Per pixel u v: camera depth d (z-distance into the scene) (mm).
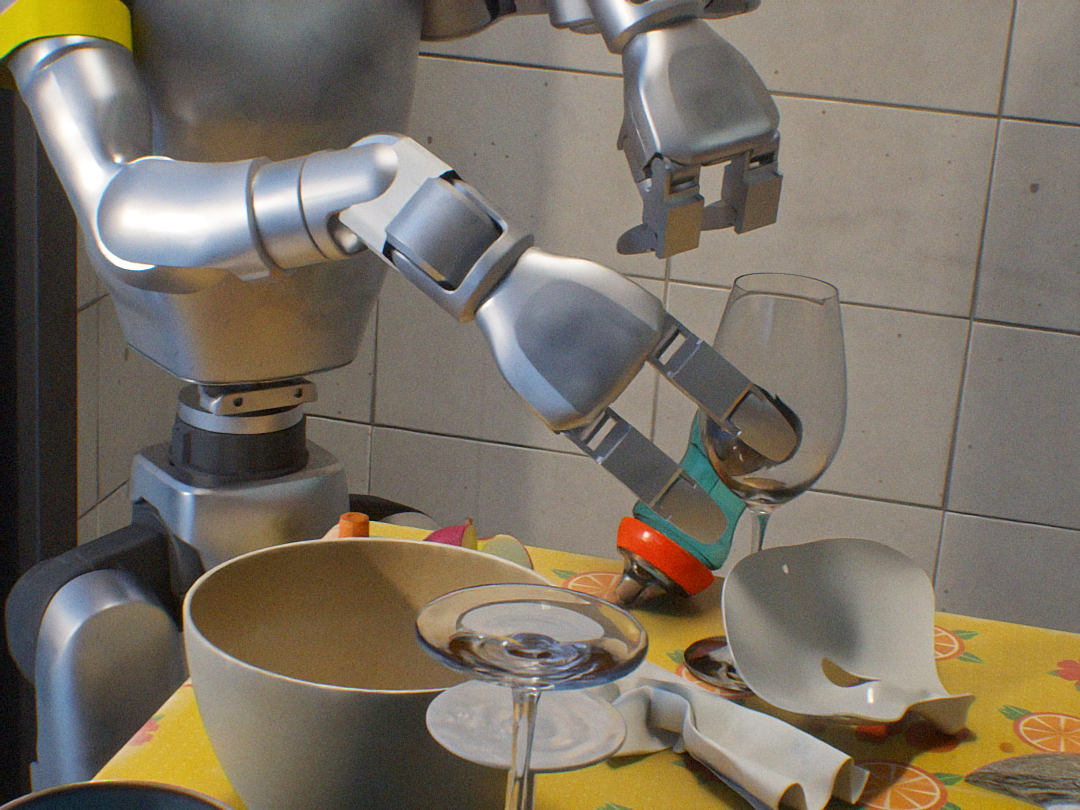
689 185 1171
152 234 1114
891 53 1979
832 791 1038
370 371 2210
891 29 1972
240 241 1095
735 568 1138
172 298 1289
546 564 1309
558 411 1040
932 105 1984
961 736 1119
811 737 1039
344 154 1087
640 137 1156
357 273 1352
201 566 1367
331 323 1353
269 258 1105
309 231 1092
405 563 1025
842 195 2030
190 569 1367
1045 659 1223
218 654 878
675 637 1217
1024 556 2092
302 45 1266
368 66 1299
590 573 1300
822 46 1993
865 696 1101
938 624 1261
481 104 2094
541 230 2117
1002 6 1941
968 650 1228
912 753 1097
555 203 2105
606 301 1042
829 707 1101
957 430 2072
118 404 1973
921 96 1984
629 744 1065
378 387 2214
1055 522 2074
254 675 865
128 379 1988
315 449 1438
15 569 1759
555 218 2110
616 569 1309
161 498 1371
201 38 1235
